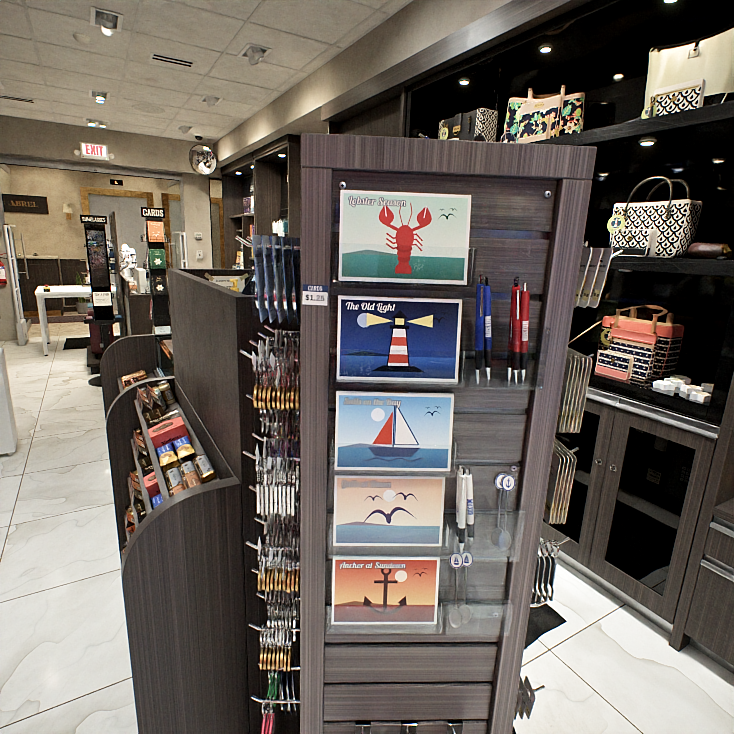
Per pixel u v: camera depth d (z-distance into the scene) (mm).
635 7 1784
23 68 4003
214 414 1165
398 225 539
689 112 1576
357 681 722
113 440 1646
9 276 6261
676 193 2006
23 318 6398
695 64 1672
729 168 1834
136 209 9126
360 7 2765
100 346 5122
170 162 6637
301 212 537
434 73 2661
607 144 1901
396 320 568
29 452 3171
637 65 2094
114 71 3993
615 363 1930
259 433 980
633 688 1608
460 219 541
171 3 2799
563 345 588
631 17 1861
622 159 2191
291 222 5002
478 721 756
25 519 2429
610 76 2203
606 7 1792
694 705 1555
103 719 1440
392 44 2865
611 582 1975
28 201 8266
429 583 662
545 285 579
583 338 2454
